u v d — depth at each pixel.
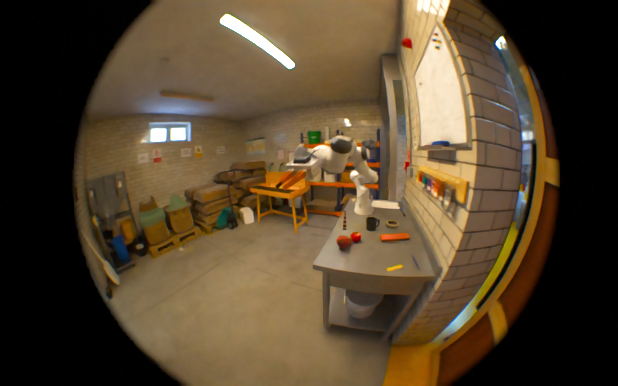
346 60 1.533
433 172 0.705
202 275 1.339
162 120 2.003
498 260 0.802
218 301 1.028
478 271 0.331
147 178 1.826
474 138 0.314
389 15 0.615
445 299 0.414
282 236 2.531
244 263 1.746
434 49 0.385
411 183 1.276
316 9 0.667
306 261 1.871
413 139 1.179
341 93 2.763
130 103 0.841
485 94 0.235
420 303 0.535
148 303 0.476
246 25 0.731
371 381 0.283
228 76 1.614
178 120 2.425
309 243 2.315
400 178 2.963
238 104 2.890
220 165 3.882
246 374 0.320
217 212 2.670
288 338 0.770
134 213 1.450
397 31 0.805
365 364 0.466
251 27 0.789
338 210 3.239
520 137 0.167
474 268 0.344
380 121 3.019
